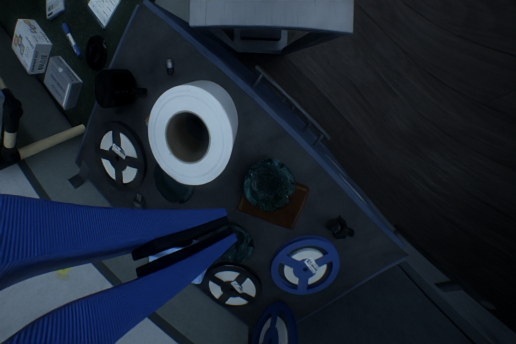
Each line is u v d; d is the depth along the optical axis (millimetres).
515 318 1069
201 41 481
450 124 953
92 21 580
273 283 450
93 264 423
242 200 424
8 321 277
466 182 985
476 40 876
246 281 457
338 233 349
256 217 422
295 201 389
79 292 357
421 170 1032
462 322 311
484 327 357
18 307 289
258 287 447
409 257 447
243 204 425
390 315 354
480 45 876
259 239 439
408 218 1100
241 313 502
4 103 344
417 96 975
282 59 1214
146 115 468
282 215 402
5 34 761
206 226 51
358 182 1177
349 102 1124
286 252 412
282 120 399
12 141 382
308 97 1204
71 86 590
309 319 475
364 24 1012
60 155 583
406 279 362
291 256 413
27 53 606
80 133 654
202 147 394
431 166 1013
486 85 896
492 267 1040
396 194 1100
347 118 1144
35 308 298
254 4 345
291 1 325
